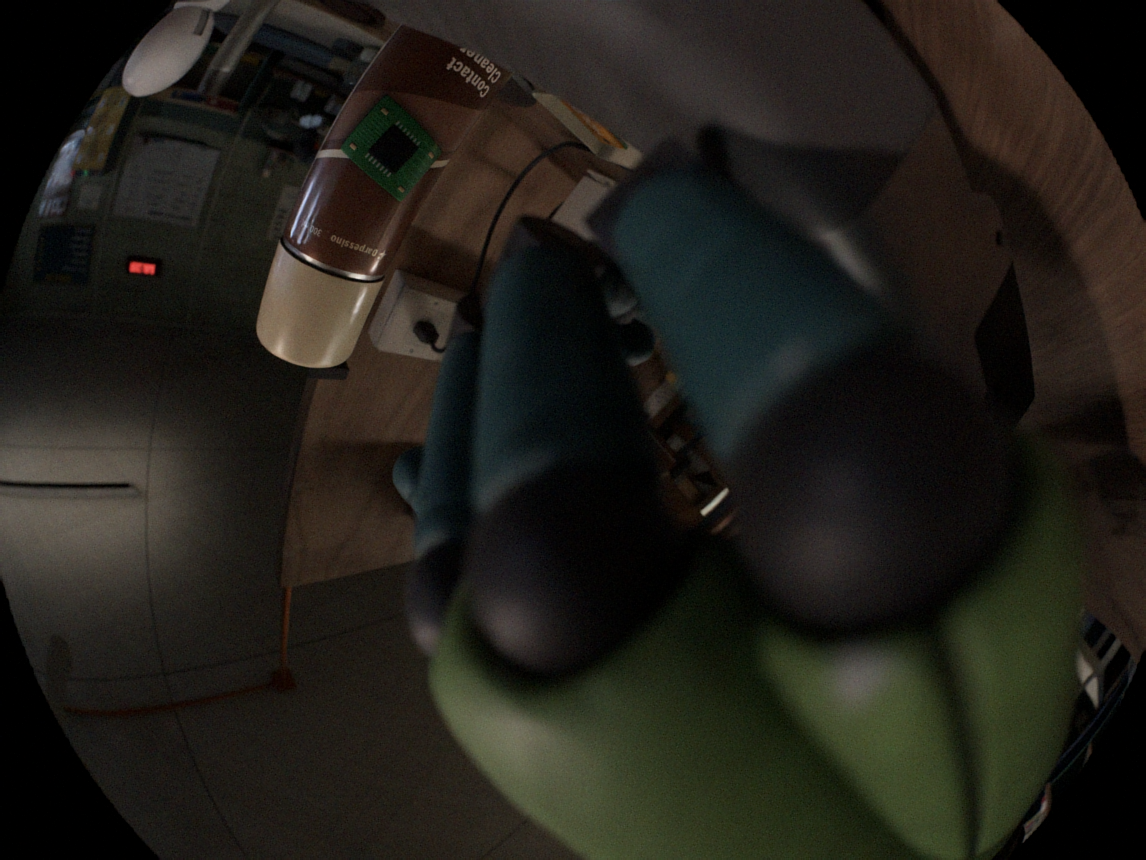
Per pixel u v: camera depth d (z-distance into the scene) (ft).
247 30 0.217
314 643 4.037
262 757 2.328
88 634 1.271
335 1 0.294
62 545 1.434
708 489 9.648
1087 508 0.182
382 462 1.858
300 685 3.440
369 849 2.203
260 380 6.619
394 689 4.334
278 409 6.526
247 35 0.229
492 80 0.338
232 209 4.741
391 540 2.497
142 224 3.204
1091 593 0.187
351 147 0.314
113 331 3.712
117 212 2.464
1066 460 0.210
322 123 4.354
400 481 0.279
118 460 2.997
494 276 0.167
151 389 4.167
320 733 3.125
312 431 1.396
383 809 2.795
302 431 1.376
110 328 3.650
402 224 0.437
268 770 2.250
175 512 3.545
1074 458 0.190
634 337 0.301
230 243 5.206
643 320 0.263
